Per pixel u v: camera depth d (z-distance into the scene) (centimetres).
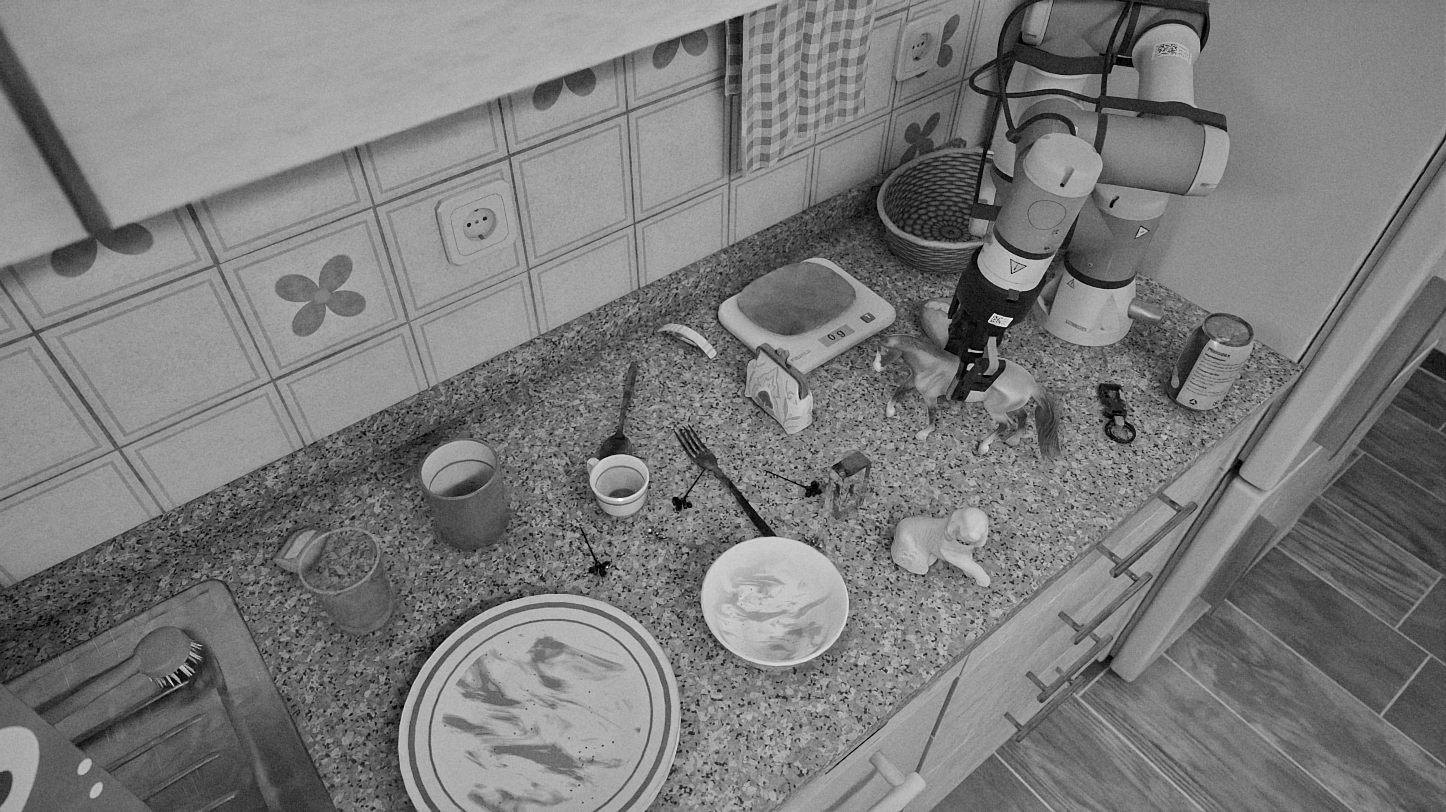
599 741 82.7
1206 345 106.3
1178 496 128.5
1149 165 84.2
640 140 106.6
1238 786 171.0
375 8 45.5
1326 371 120.4
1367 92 102.5
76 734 84.9
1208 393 109.8
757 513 101.8
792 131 110.8
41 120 35.8
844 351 120.1
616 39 55.3
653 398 114.1
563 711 84.6
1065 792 170.1
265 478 98.9
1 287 73.8
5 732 61.5
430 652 90.3
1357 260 111.3
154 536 94.4
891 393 115.0
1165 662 188.2
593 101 99.2
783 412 108.5
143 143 42.5
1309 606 197.4
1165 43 92.0
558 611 90.3
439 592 95.0
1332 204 110.7
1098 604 140.4
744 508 102.0
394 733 84.7
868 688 88.0
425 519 101.3
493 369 110.6
